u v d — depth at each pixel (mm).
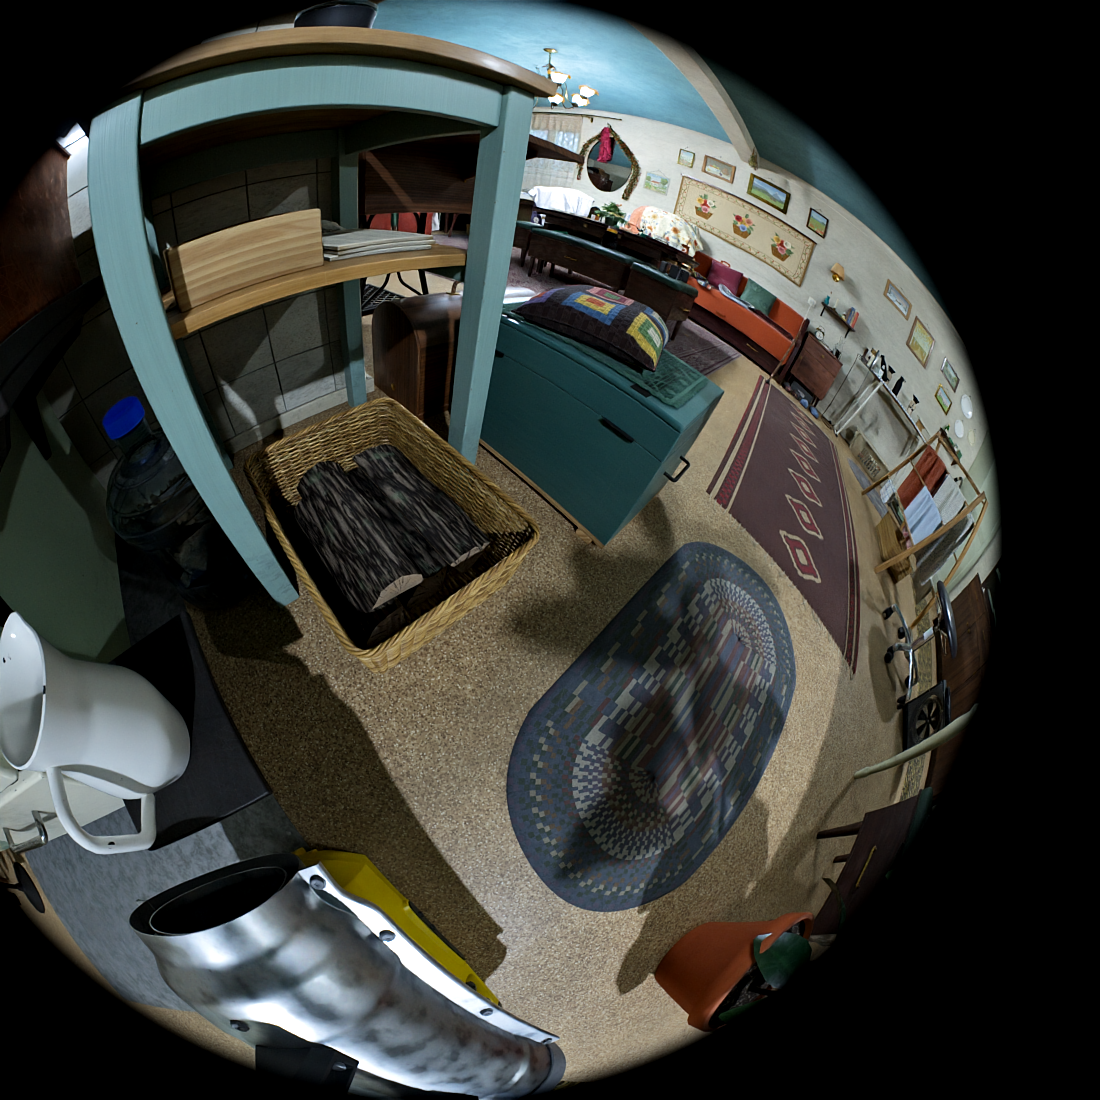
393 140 276
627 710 511
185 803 188
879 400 1129
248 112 74
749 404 1340
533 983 215
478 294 382
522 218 3361
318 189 427
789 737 445
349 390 872
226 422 727
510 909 322
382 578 491
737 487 884
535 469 724
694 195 1571
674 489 839
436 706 515
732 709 499
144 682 189
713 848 335
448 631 588
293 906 137
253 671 517
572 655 573
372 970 110
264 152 269
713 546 731
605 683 541
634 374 476
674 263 1421
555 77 586
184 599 572
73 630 251
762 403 1414
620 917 289
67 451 358
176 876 270
